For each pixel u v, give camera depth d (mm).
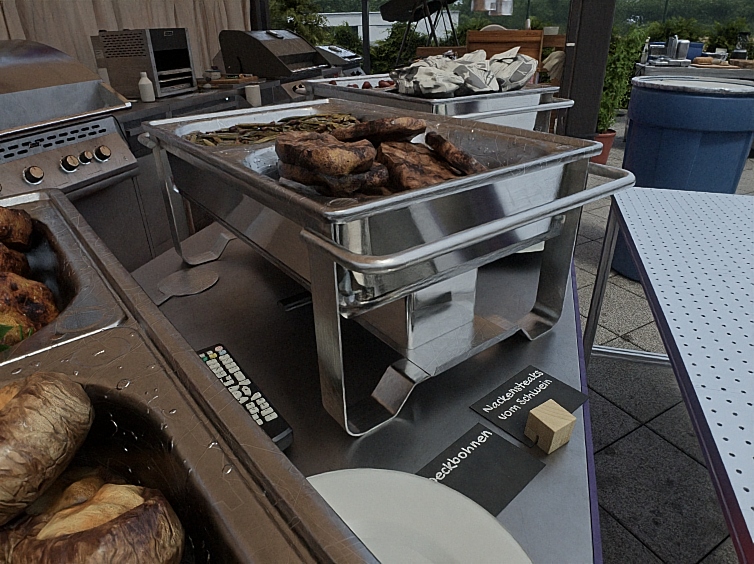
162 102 2823
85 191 2133
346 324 639
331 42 8764
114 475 188
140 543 124
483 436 457
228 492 140
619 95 4457
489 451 440
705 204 1299
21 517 156
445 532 354
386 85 1299
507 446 445
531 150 560
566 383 522
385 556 348
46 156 2005
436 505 371
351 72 5274
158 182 2764
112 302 241
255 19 4739
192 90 3393
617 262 2641
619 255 2618
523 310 659
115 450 191
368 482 391
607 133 4676
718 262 980
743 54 6094
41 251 365
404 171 463
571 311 653
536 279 738
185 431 162
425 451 444
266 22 4909
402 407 497
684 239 1089
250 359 576
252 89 3394
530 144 560
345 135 531
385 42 8382
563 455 434
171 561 129
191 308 687
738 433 566
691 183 2235
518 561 326
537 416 435
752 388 636
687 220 1195
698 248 1044
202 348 599
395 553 350
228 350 594
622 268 2614
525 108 908
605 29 1323
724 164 2184
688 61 4743
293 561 120
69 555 116
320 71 4594
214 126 774
